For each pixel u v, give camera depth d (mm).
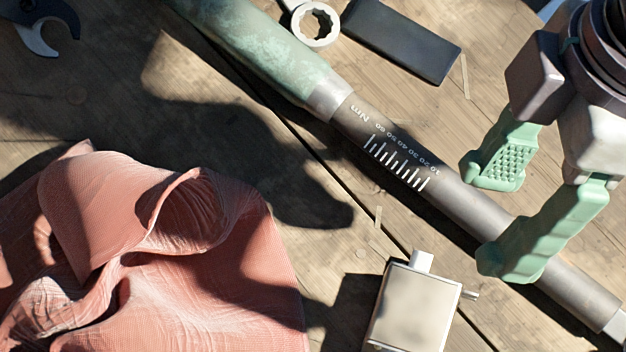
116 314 1001
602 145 865
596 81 859
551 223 911
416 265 1068
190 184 1037
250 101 1112
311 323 1069
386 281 1050
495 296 1084
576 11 884
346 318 1072
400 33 1127
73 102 1101
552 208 912
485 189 998
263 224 1079
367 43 1127
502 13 1145
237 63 1119
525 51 888
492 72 1131
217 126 1105
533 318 1081
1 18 1116
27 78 1104
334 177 1106
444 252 1090
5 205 1074
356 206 1095
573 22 878
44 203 1051
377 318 1042
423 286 1051
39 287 1020
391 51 1123
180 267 1069
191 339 1014
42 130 1094
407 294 1049
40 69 1107
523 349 1074
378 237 1090
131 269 1059
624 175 887
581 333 1081
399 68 1127
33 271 1061
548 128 1122
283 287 1072
